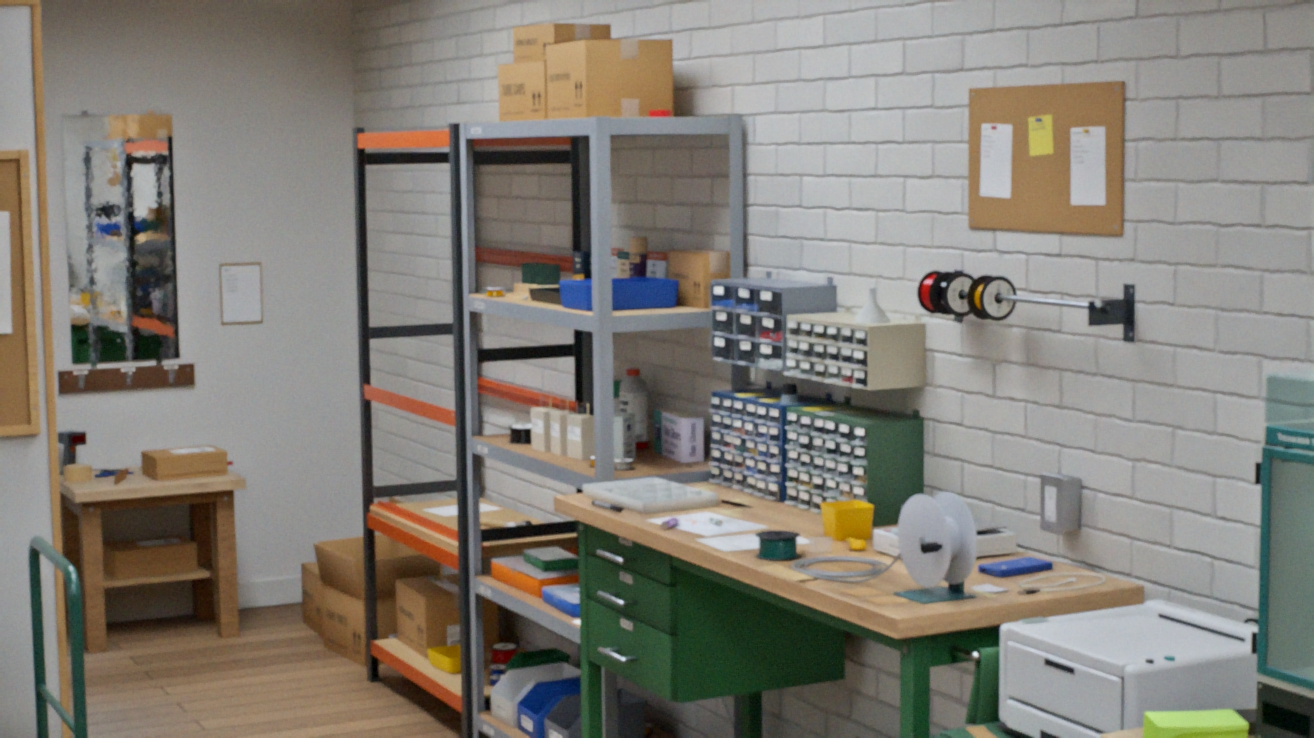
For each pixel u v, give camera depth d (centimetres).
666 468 526.1
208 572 752.7
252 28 774.0
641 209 576.4
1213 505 374.0
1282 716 275.3
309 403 796.8
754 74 515.4
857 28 471.7
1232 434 368.5
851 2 473.4
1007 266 425.9
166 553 749.5
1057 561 416.5
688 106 547.8
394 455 774.6
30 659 489.3
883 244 467.3
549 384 640.7
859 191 475.0
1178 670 328.4
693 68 544.1
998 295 415.9
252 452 788.5
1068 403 410.4
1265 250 358.4
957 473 446.3
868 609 373.6
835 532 436.8
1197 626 353.8
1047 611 379.7
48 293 483.2
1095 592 384.3
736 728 533.0
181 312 771.6
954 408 445.9
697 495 482.5
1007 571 398.5
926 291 433.1
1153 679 326.2
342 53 790.3
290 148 784.6
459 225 588.6
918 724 372.8
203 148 769.9
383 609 702.0
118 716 641.3
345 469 805.5
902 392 463.8
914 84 452.5
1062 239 409.1
